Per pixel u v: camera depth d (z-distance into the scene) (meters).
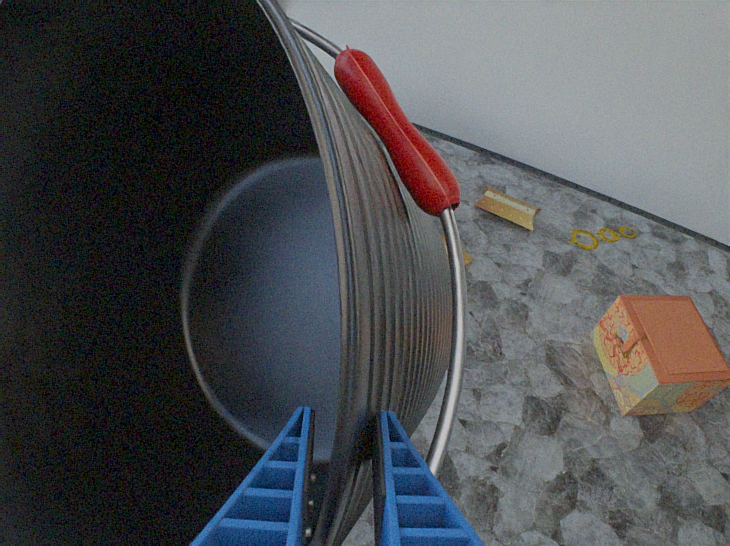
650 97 0.897
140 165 0.367
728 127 0.860
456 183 0.209
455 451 0.650
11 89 0.277
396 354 0.164
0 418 0.298
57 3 0.239
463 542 0.103
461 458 0.644
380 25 1.052
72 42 0.265
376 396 0.143
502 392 0.717
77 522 0.278
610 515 0.606
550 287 0.866
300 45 0.130
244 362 0.412
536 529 0.589
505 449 0.658
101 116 0.320
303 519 0.117
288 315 0.394
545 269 0.895
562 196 1.047
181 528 0.295
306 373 0.383
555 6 0.872
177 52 0.278
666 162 0.961
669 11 0.788
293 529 0.101
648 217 1.037
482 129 1.108
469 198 1.007
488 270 0.878
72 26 0.255
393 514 0.107
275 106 0.327
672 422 0.706
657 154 0.960
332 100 0.144
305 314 0.387
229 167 0.410
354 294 0.120
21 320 0.332
